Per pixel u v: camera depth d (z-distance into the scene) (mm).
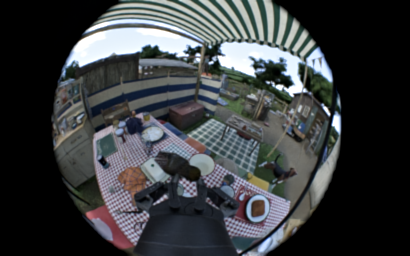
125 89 1142
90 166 547
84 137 463
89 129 601
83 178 365
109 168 368
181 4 307
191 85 2409
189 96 2573
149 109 1773
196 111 2141
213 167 508
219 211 68
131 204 258
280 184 966
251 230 176
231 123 1667
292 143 2151
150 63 1357
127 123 787
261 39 788
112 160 426
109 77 862
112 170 369
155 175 397
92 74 545
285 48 572
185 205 78
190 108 2072
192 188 425
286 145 2017
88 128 573
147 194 81
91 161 571
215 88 2389
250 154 1571
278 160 1498
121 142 561
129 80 1214
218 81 2242
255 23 423
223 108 3578
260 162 1470
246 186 430
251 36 841
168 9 374
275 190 897
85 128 477
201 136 1956
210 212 67
